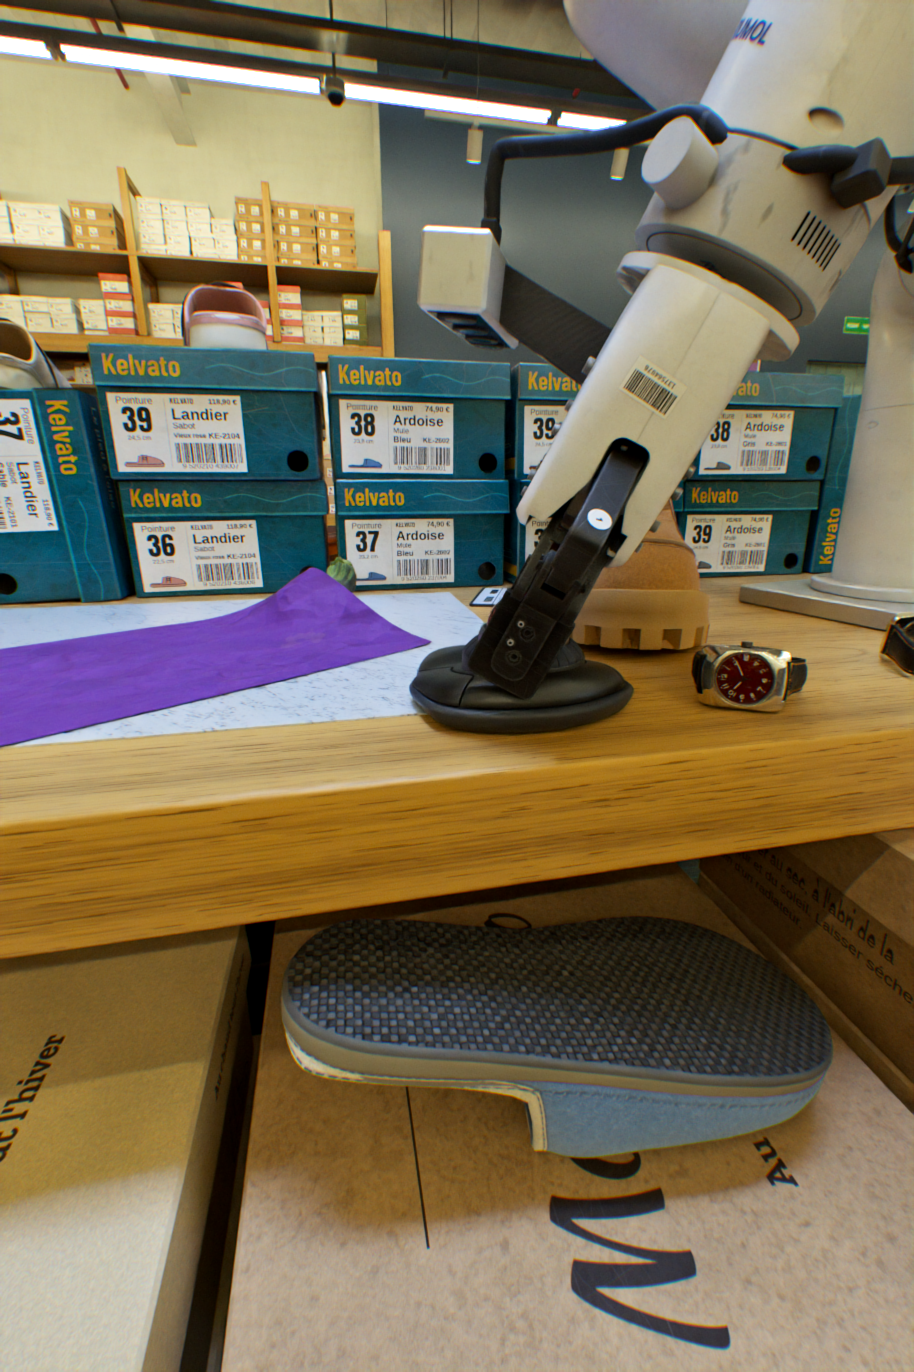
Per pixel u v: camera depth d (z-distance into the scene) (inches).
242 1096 15.40
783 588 21.96
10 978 13.96
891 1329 8.50
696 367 7.77
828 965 13.87
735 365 7.80
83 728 10.78
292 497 24.33
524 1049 9.24
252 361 22.19
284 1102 11.69
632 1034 9.97
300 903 9.11
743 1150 10.84
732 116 7.39
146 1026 12.69
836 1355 8.26
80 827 8.07
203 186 201.49
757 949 15.60
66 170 192.72
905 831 12.33
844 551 20.75
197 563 24.36
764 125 7.17
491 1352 8.30
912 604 18.82
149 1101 11.13
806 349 236.43
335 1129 11.20
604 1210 9.95
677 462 8.17
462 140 192.21
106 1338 8.01
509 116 158.85
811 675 13.89
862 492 19.85
